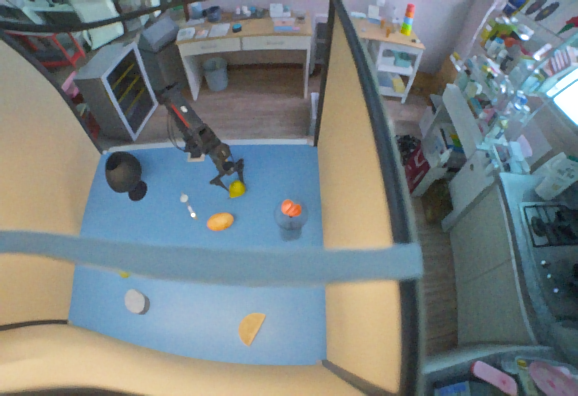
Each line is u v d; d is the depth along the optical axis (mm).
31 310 745
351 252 289
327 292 983
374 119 396
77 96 2578
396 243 313
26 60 730
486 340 1170
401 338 269
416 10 1998
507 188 1190
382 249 290
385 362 348
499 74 1278
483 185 1419
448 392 716
